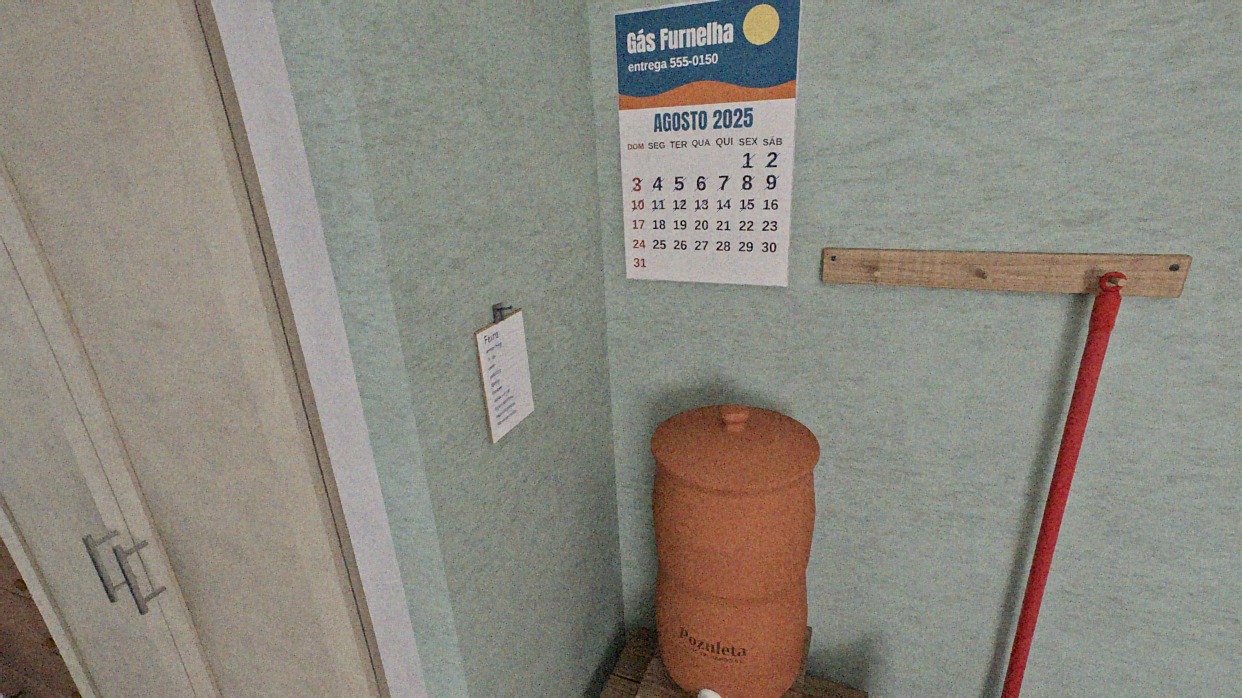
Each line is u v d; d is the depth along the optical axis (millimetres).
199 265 710
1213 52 661
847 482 1003
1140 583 875
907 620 1048
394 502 709
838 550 1055
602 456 1127
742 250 931
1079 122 721
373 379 649
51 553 1223
